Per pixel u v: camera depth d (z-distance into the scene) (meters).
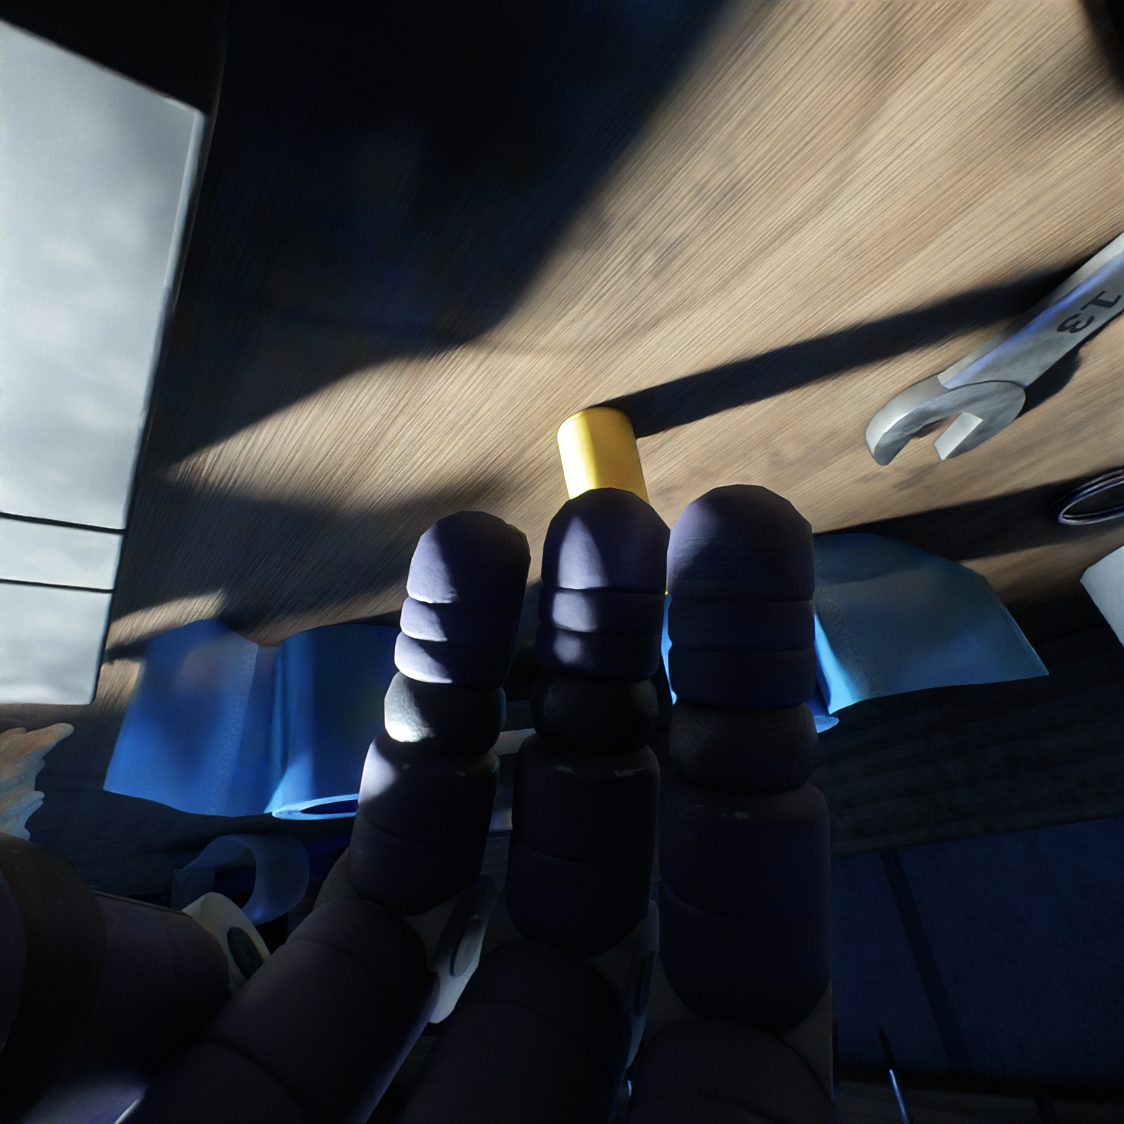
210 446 0.120
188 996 0.067
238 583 0.168
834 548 0.191
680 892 0.064
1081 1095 0.321
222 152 0.076
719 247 0.098
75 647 0.090
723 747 0.062
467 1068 0.061
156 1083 0.060
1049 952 0.350
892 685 0.166
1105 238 0.107
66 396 0.050
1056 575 0.259
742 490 0.066
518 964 0.071
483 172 0.082
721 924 0.061
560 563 0.076
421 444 0.129
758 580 0.062
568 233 0.092
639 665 0.075
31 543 0.067
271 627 0.195
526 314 0.104
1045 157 0.092
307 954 0.070
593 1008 0.068
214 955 0.074
